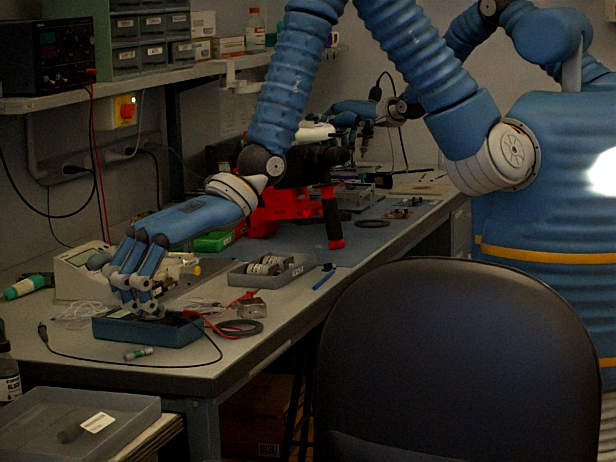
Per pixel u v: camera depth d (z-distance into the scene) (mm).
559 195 2127
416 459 1787
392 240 2752
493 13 2670
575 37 2204
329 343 1845
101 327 2000
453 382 1747
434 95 2033
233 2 3635
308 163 2612
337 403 1846
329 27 1956
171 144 3218
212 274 2418
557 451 1704
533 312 1694
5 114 2141
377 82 3680
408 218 2989
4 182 2542
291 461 3401
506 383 1714
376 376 1803
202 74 2830
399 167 3798
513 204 2186
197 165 3490
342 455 1845
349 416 1837
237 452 3409
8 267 2584
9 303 2248
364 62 3864
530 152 2115
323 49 1965
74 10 2432
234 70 2996
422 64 2014
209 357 1918
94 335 2011
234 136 3733
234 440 3399
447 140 2059
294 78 1930
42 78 2176
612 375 2253
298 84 1935
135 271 1827
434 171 3714
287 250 2654
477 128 2038
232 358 1912
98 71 2458
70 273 2211
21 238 2626
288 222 2955
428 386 1765
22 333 2053
